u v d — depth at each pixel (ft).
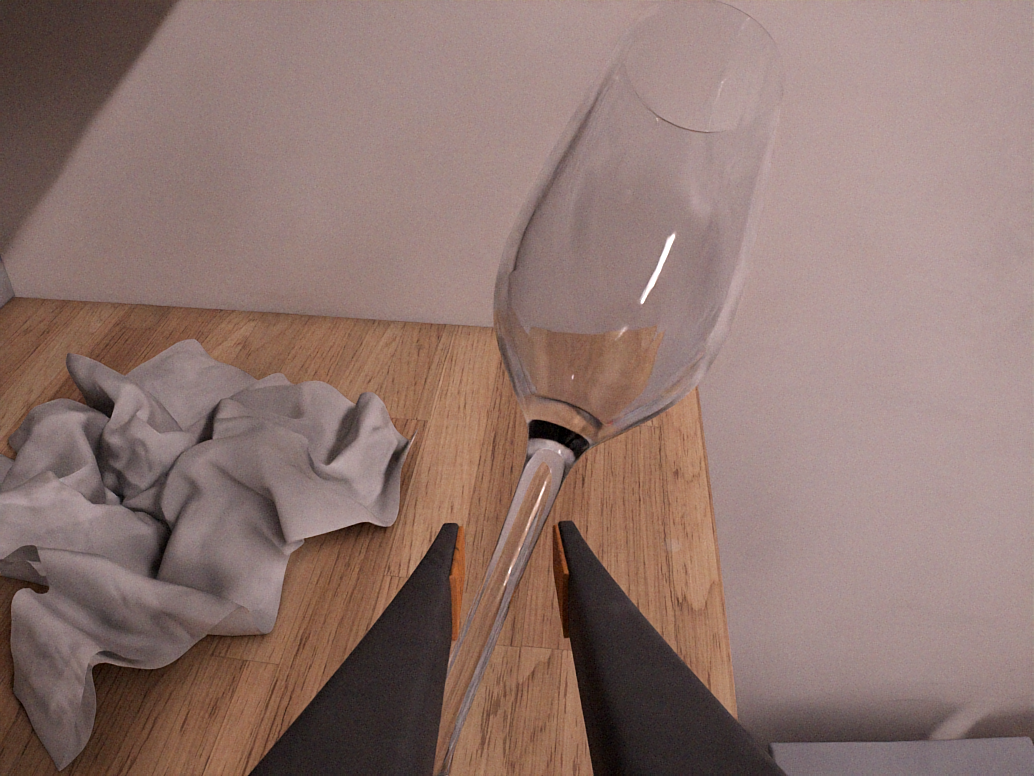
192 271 2.228
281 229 2.118
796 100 1.767
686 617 1.454
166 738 1.246
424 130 1.912
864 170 1.844
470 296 2.180
